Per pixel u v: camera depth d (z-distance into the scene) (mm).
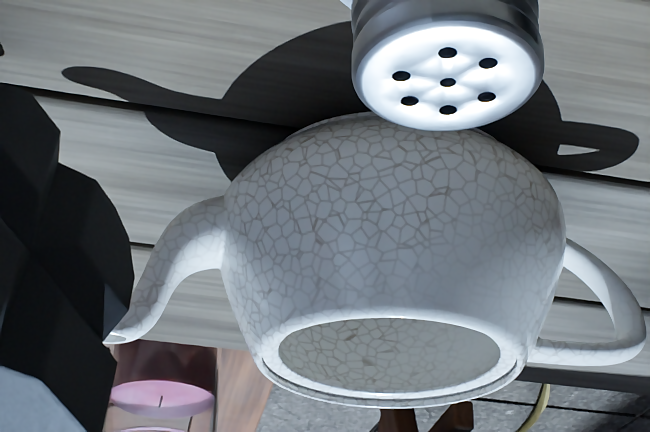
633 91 401
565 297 553
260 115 417
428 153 375
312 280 374
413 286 367
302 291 376
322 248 373
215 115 425
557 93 403
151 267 402
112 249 77
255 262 390
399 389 450
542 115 414
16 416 67
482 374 425
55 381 66
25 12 368
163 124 422
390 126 383
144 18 370
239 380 911
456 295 370
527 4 233
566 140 428
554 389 2120
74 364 68
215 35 377
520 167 390
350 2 256
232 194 406
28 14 369
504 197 380
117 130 426
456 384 435
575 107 410
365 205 371
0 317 63
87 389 69
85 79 399
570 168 445
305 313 376
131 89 404
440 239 369
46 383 65
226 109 413
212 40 379
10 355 64
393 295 367
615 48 380
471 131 393
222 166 447
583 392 2130
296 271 378
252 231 391
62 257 72
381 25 228
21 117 70
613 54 383
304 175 380
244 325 405
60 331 68
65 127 425
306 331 467
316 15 367
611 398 2155
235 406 962
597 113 413
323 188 376
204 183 458
